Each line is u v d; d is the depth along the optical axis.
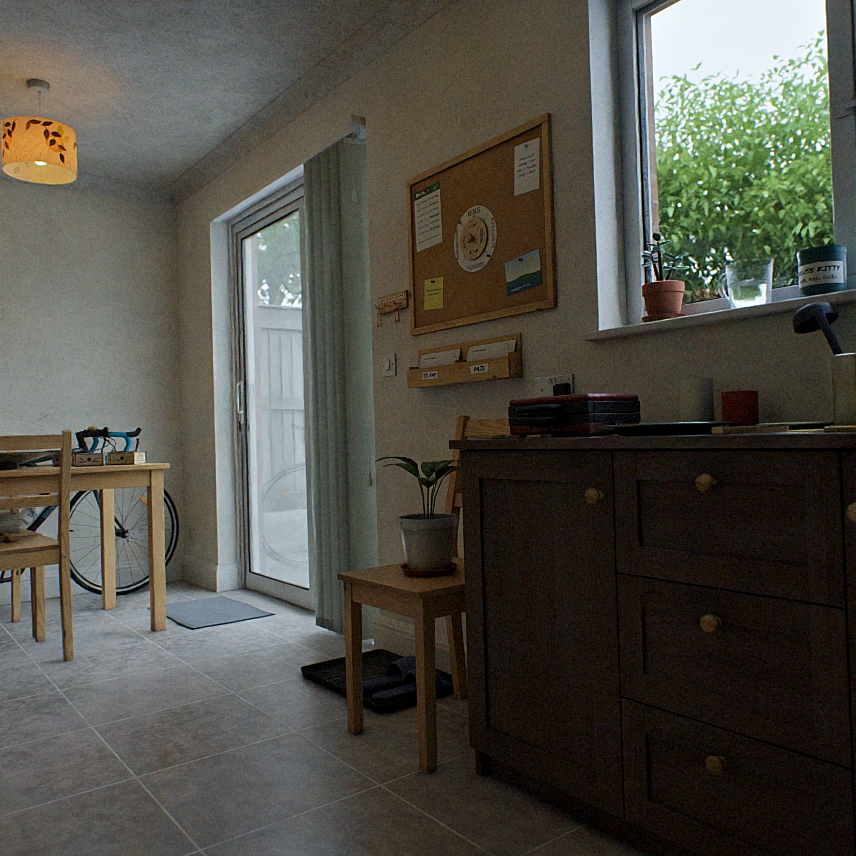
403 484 2.815
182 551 4.651
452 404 2.581
